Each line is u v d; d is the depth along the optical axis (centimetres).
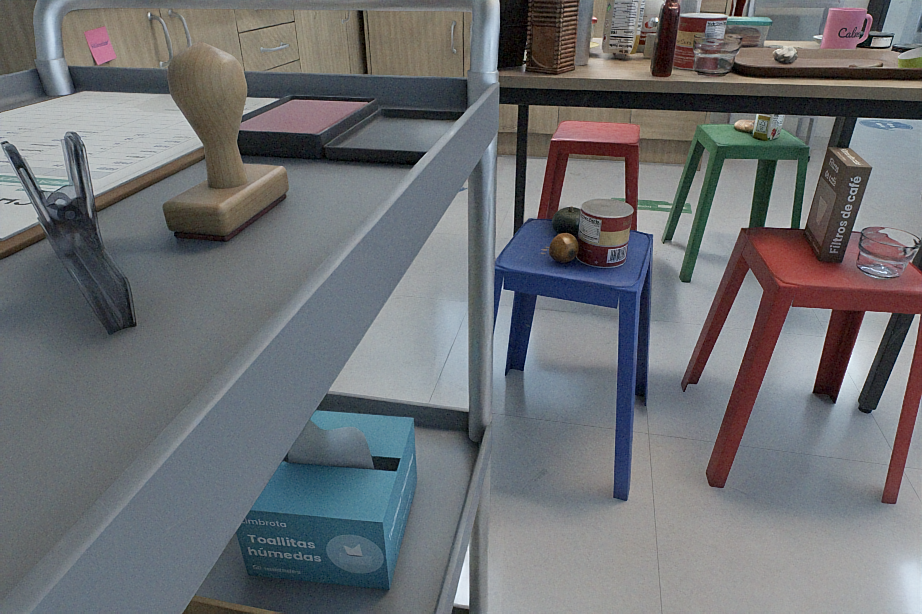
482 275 55.8
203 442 13.4
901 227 244.5
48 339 20.0
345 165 36.6
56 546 10.3
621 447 118.3
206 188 27.8
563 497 123.5
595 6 283.5
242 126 39.3
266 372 15.9
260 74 53.1
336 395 69.6
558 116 312.7
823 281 107.5
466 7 50.9
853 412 145.9
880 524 117.2
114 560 11.0
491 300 57.5
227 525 14.7
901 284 106.3
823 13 303.2
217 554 14.4
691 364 149.7
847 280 107.7
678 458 132.9
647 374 144.2
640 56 145.6
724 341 173.0
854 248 119.4
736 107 119.7
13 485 14.5
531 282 112.0
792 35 318.3
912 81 115.1
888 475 119.1
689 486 125.9
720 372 160.2
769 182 216.5
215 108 25.7
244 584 50.9
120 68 55.6
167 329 20.5
